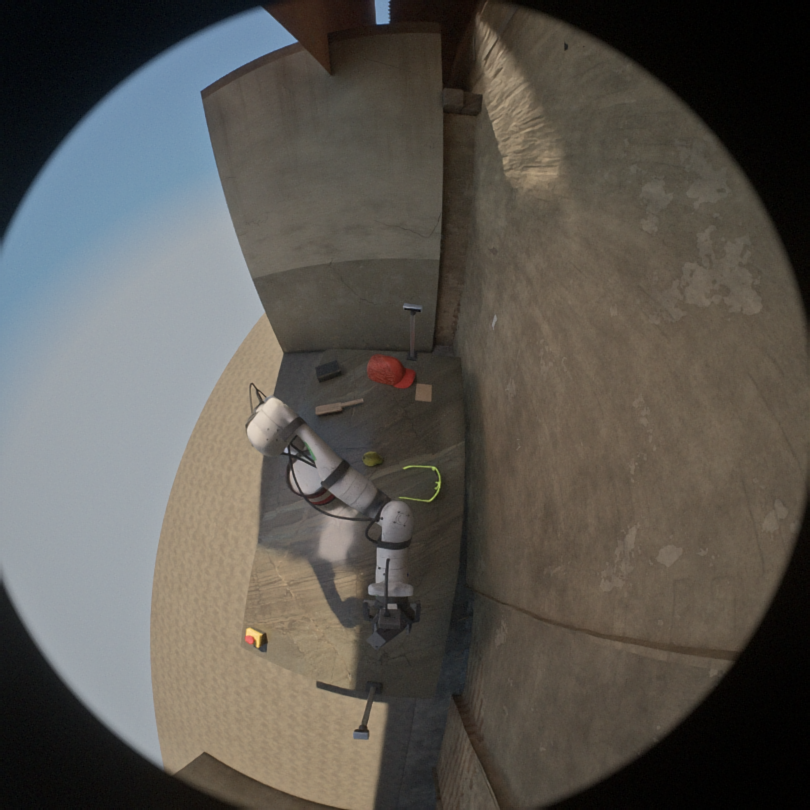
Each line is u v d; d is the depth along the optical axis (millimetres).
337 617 613
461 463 966
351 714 574
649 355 221
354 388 1227
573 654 231
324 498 842
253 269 1640
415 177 1010
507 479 920
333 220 1325
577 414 471
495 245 962
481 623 899
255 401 2201
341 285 1848
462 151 828
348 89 389
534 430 722
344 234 1434
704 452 101
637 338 245
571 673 188
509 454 935
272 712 476
